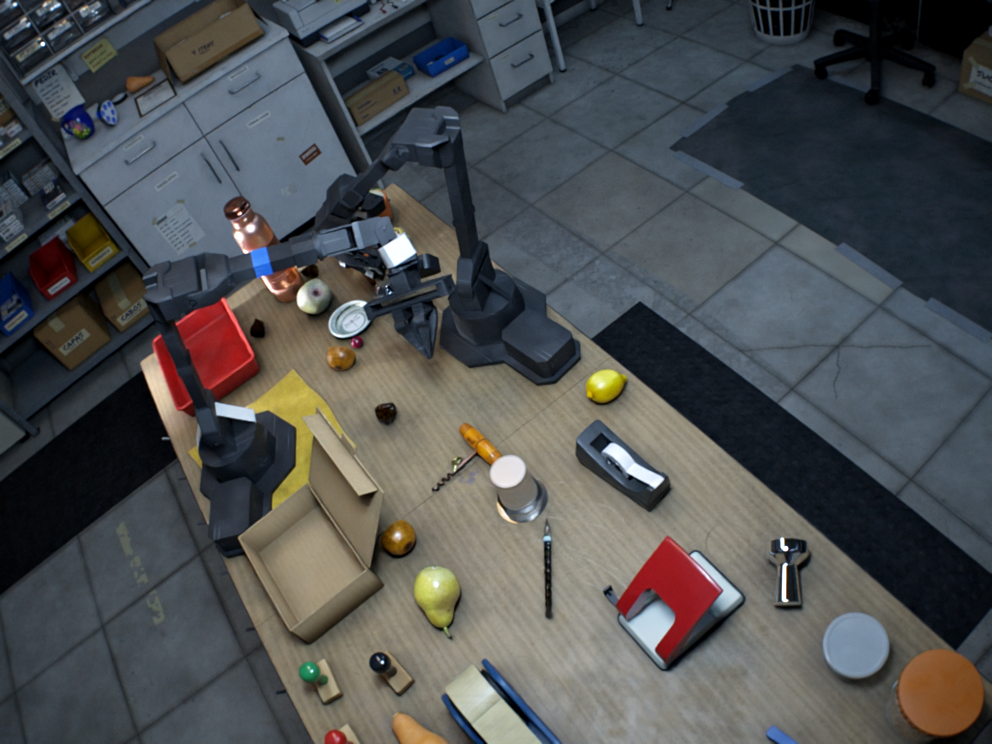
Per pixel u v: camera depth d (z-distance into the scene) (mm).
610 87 3364
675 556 882
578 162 3067
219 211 2956
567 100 3391
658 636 927
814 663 856
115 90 2808
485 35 3135
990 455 1790
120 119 2643
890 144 2622
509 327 1285
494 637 1008
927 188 2433
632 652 939
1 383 3050
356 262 1361
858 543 1773
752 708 847
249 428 1277
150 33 2759
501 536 1105
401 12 2840
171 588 2314
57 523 2650
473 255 1223
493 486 1163
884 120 2715
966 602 1585
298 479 1282
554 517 1099
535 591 1034
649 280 2545
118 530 2540
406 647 1034
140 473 2681
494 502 1145
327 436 1065
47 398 2978
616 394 1176
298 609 1118
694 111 3075
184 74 2589
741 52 3272
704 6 3636
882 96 2810
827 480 1907
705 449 1094
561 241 2793
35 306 2807
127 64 2777
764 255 2465
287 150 2979
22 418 2948
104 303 3025
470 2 3006
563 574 1038
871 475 1876
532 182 3069
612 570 1020
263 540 1197
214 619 2195
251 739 1913
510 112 3459
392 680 990
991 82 2532
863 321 2183
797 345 2204
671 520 1040
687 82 3227
